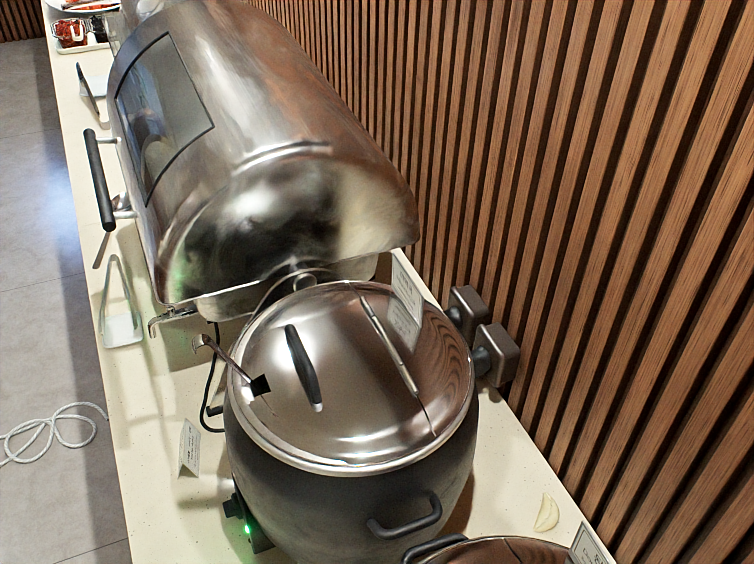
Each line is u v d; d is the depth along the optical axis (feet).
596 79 2.522
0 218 9.726
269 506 2.673
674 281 2.484
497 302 3.721
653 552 2.949
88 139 3.976
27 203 9.997
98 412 7.311
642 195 2.449
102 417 7.265
